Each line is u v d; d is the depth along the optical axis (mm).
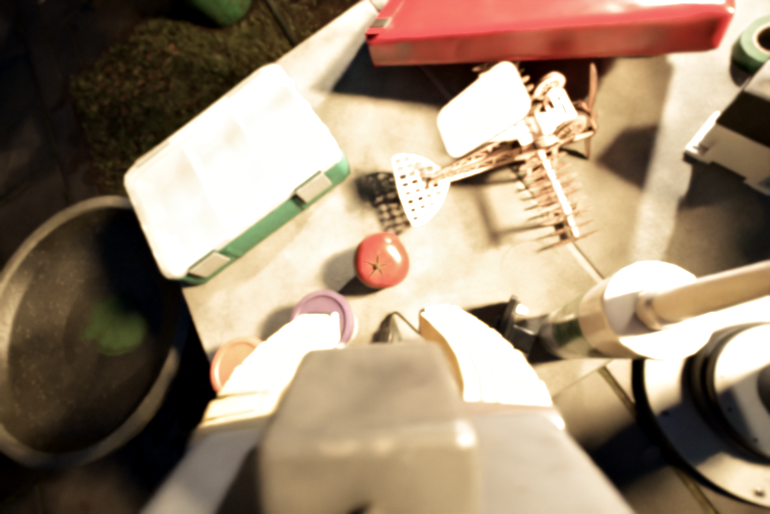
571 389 1072
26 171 1871
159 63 1832
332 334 185
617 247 392
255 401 109
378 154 488
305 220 490
